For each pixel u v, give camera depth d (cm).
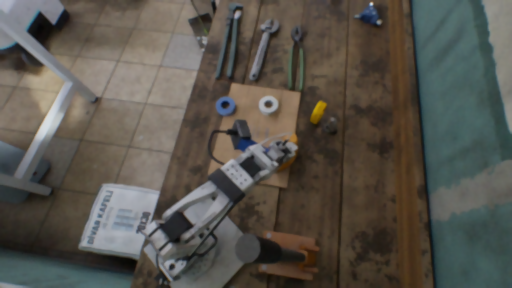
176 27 197.9
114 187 124.2
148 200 121.1
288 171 63.0
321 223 58.6
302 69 73.7
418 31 66.8
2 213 145.7
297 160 64.5
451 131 48.1
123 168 154.8
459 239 42.3
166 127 164.9
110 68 183.8
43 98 175.0
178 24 199.1
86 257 136.3
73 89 153.2
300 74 73.4
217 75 73.2
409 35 67.8
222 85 73.6
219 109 68.3
